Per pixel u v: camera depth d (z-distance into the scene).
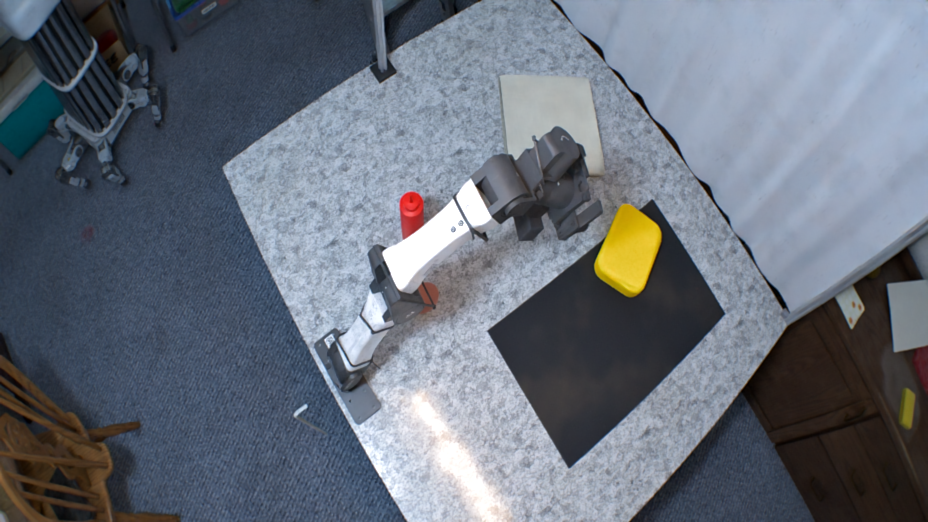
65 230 2.144
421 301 0.905
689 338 1.276
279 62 2.492
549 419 1.199
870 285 1.311
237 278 2.122
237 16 2.595
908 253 1.306
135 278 2.092
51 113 2.267
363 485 1.886
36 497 0.943
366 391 1.194
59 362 1.932
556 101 1.467
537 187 0.848
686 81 1.308
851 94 0.838
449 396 1.210
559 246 1.344
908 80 0.692
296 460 1.900
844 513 1.520
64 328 1.986
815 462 1.610
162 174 2.265
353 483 1.887
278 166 1.381
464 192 0.817
